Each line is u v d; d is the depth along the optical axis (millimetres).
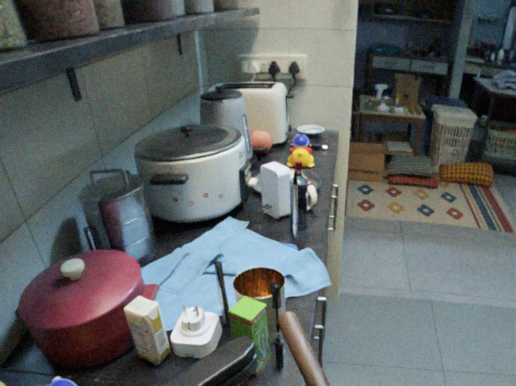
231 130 916
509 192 3180
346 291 2142
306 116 1466
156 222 946
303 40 1270
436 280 2239
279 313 642
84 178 802
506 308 2092
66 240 773
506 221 2788
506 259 2432
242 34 1263
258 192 1037
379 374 1751
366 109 3071
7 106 558
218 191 877
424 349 1862
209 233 897
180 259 794
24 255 654
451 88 4238
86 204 697
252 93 1188
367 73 4685
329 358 1809
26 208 641
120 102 887
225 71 1357
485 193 3114
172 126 1206
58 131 690
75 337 567
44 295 577
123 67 869
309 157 1177
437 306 2081
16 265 636
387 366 1784
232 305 727
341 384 1708
